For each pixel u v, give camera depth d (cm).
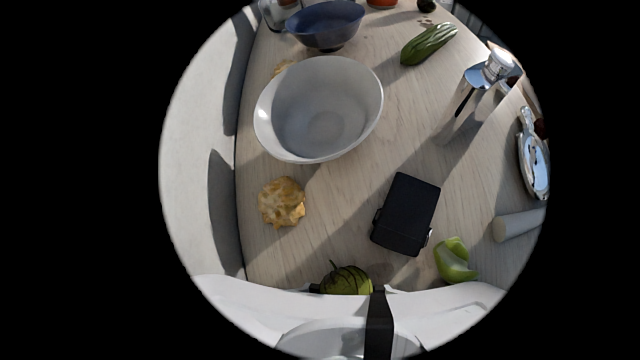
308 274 16.6
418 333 5.3
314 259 17.0
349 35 21.4
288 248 17.5
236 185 20.1
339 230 17.8
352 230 17.7
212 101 17.7
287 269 16.8
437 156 19.2
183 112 12.4
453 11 105.6
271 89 16.8
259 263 17.1
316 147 18.9
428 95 21.8
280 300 8.3
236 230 18.4
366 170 19.4
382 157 19.7
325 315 7.3
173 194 10.3
